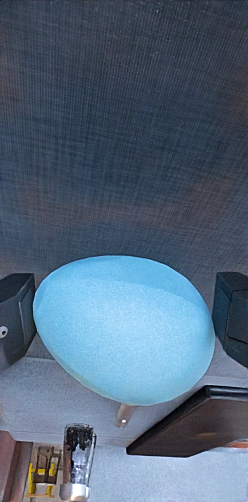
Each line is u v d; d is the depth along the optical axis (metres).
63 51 0.073
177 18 0.068
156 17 0.068
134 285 0.098
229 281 0.106
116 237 0.123
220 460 0.676
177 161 0.096
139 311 0.093
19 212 0.113
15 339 0.099
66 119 0.086
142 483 0.621
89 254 0.131
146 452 0.495
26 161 0.097
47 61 0.075
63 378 0.257
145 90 0.080
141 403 0.102
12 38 0.071
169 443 0.425
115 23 0.069
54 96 0.081
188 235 0.121
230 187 0.103
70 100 0.082
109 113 0.084
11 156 0.095
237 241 0.123
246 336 0.095
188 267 0.137
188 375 0.099
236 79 0.077
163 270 0.109
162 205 0.110
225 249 0.127
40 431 0.438
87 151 0.093
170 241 0.124
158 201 0.108
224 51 0.073
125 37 0.071
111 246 0.127
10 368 0.241
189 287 0.110
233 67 0.075
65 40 0.071
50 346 0.100
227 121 0.086
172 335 0.094
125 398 0.099
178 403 0.311
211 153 0.093
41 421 0.387
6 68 0.076
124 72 0.076
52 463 7.144
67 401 0.313
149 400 0.100
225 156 0.094
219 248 0.127
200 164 0.096
